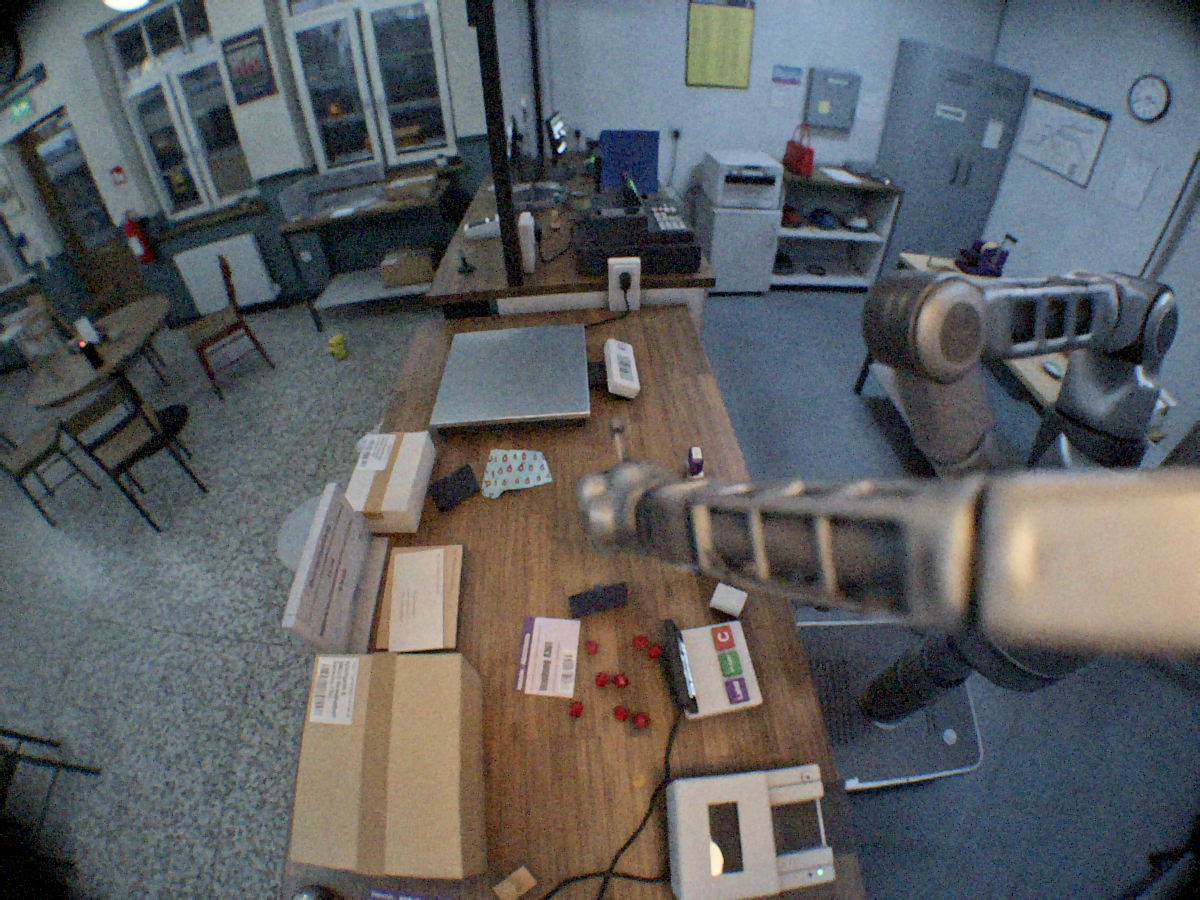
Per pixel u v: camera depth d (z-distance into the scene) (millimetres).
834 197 3310
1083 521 146
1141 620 119
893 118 2756
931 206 2915
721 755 674
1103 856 828
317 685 613
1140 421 469
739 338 2978
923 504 214
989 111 2359
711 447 1162
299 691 1437
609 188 1686
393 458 1036
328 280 3435
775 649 803
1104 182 1863
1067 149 2055
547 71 2513
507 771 657
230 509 2023
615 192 1648
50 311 2945
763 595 883
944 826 1073
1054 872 854
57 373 1739
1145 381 451
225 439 2385
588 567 937
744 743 686
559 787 641
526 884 516
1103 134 1754
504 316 1599
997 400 2572
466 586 902
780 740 684
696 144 3011
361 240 3248
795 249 3636
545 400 1191
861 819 1142
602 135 2035
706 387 1321
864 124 2889
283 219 2999
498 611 866
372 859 444
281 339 3140
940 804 1128
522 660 798
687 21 2393
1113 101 1609
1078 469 507
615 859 555
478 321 1582
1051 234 2388
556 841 579
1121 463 491
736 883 432
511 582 911
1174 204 1441
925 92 2353
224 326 2460
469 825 525
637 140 2037
